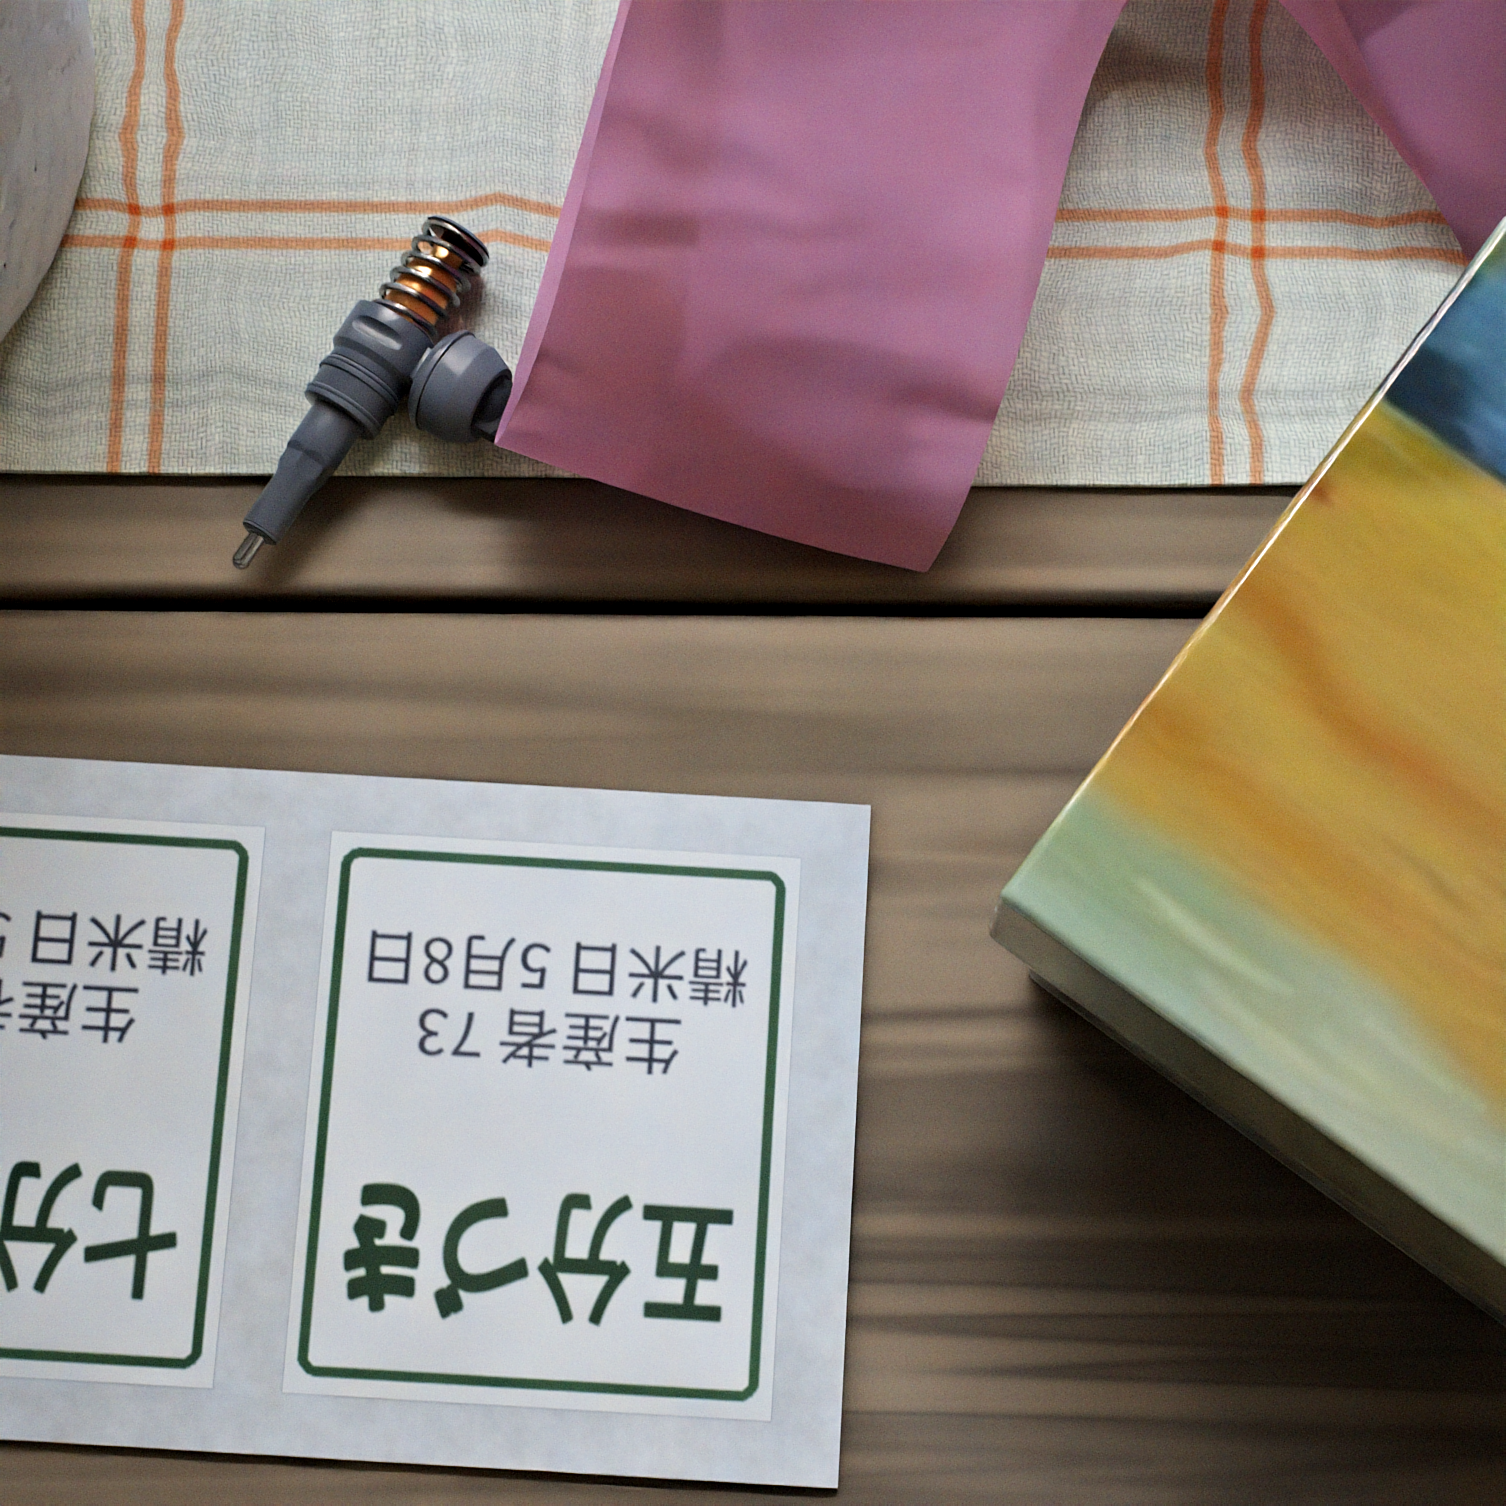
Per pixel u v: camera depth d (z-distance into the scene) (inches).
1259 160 16.86
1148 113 16.92
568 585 16.34
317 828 15.97
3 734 16.13
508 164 16.81
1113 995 13.95
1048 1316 15.50
